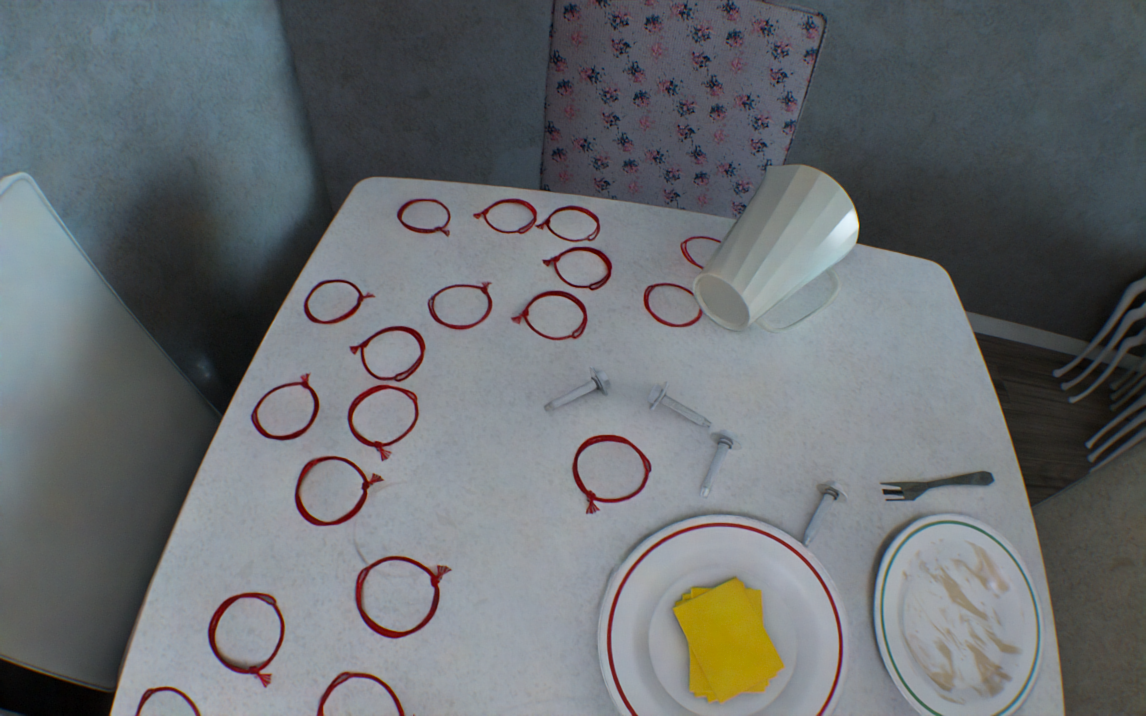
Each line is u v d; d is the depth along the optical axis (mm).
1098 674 463
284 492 461
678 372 565
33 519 465
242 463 474
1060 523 624
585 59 906
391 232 670
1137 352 1610
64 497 513
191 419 754
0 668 476
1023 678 359
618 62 899
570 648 402
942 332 630
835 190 564
